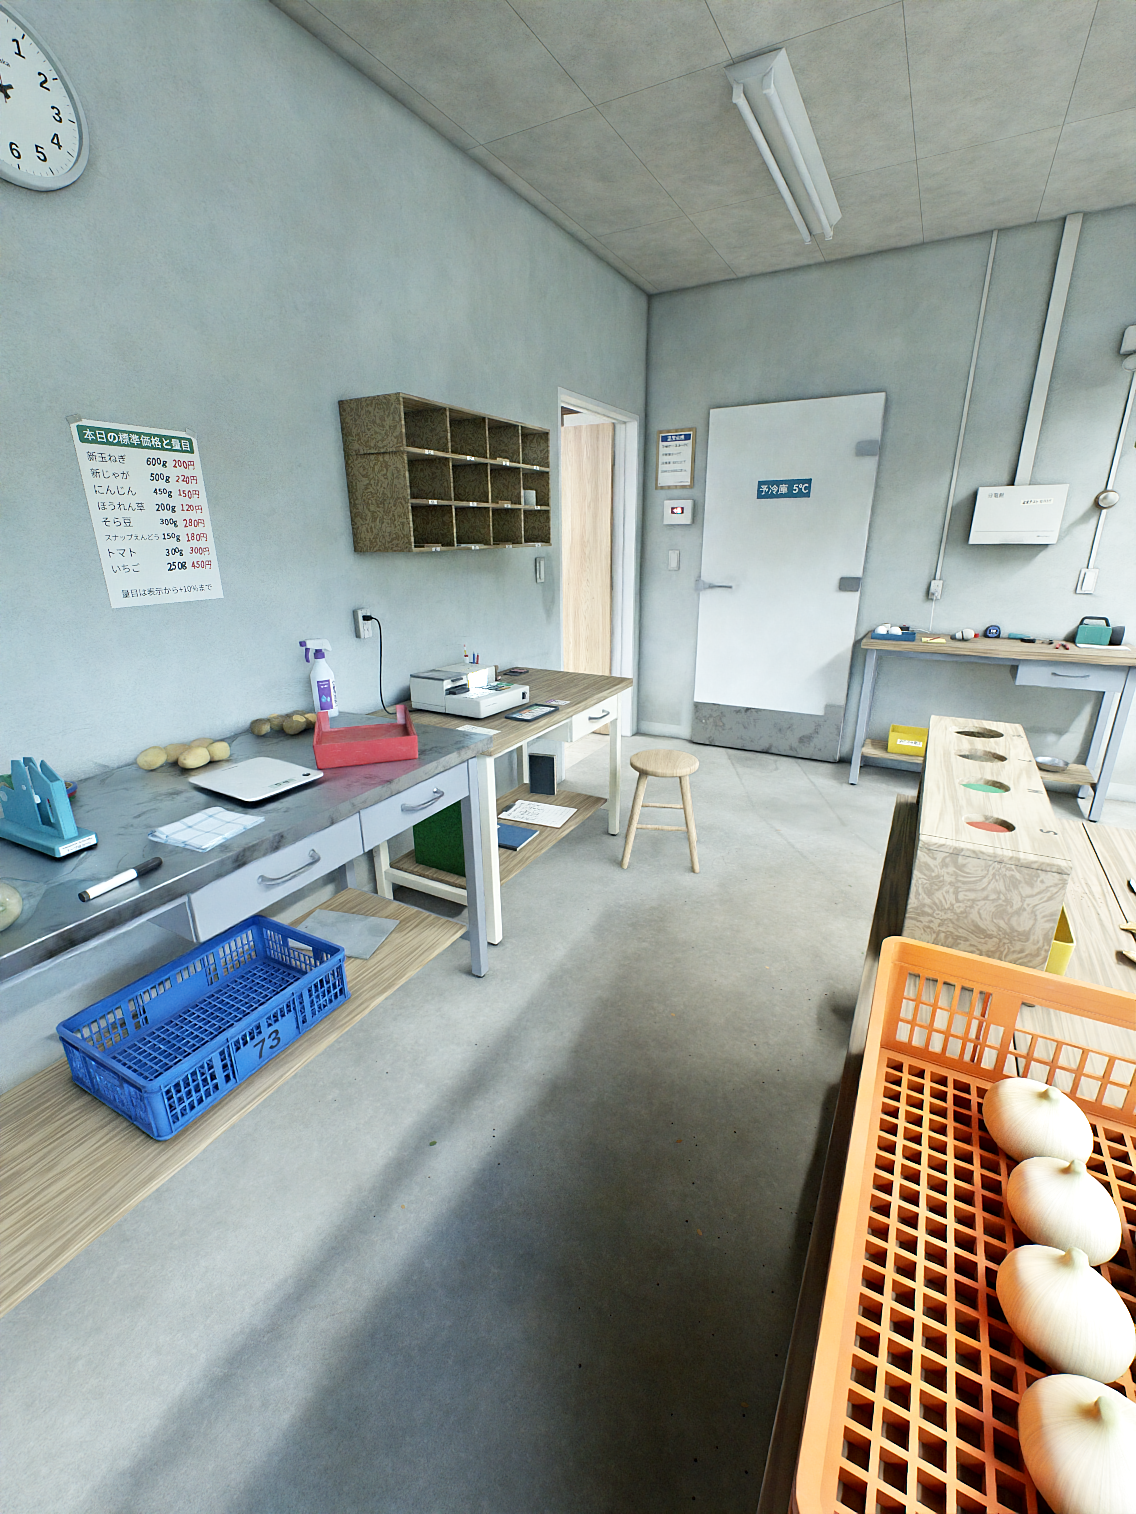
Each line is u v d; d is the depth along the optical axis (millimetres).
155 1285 1276
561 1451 1039
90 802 1455
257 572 1938
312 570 2106
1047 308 3085
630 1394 1107
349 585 2248
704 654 4281
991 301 3173
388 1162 1521
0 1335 1199
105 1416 1087
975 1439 438
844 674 3904
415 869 2461
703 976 2145
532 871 2824
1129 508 3147
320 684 2063
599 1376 1131
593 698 2604
